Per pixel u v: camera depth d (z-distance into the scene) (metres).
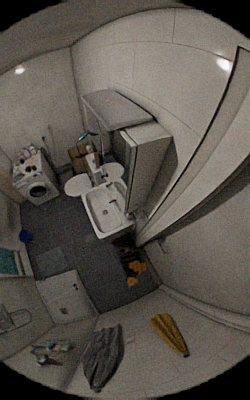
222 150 0.242
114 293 1.680
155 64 0.255
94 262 1.909
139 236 1.564
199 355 0.169
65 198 2.410
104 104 0.451
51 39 0.256
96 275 1.812
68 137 2.097
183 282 0.972
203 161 0.333
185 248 0.776
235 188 0.315
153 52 0.218
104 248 2.019
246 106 0.120
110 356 0.396
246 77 0.073
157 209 0.789
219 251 0.463
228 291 0.403
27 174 1.645
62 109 1.577
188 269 0.815
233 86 0.121
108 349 0.498
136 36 0.194
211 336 0.273
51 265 1.824
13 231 1.745
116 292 1.689
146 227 1.151
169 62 0.210
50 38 0.230
